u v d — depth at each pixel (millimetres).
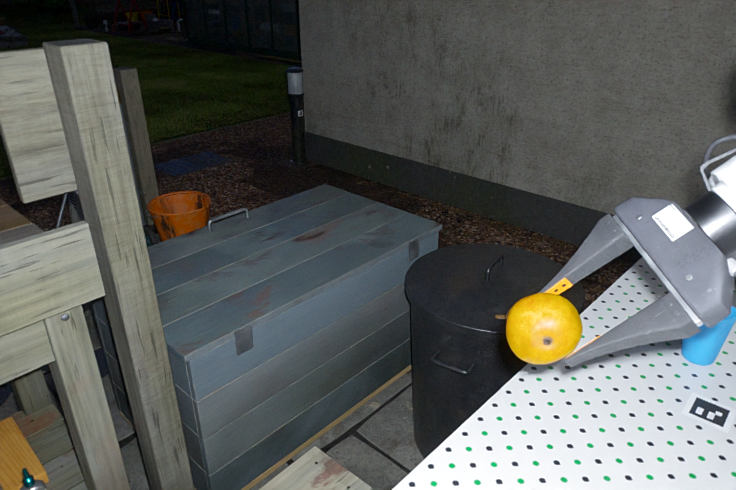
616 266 2842
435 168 3556
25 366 1065
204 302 1483
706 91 2428
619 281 1188
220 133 5066
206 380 1360
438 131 3461
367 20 3552
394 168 3793
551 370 933
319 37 3884
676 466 756
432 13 3218
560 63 2816
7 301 953
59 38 11234
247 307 1461
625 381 908
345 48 3755
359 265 1659
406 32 3382
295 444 1696
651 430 813
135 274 1158
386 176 3868
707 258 519
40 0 14755
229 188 3838
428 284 1547
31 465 1390
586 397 875
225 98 6341
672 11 2417
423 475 744
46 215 3447
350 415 1926
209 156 4466
